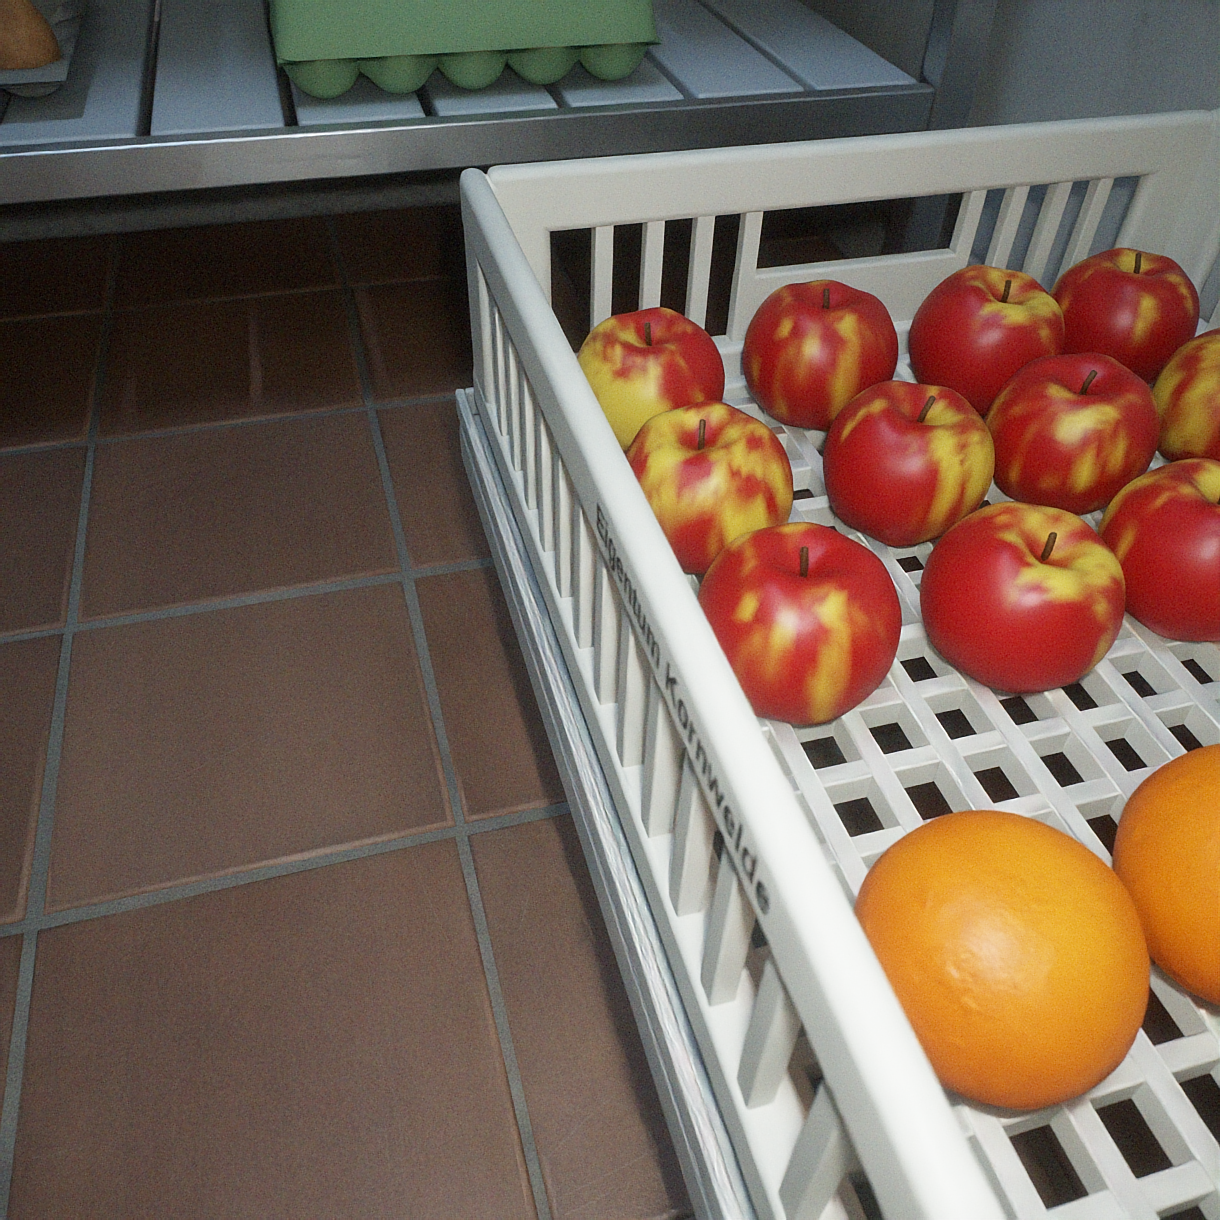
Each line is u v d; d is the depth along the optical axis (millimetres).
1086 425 427
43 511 718
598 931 501
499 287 399
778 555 356
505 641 641
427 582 678
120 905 506
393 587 673
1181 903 274
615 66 706
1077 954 242
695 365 458
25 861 520
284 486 746
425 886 516
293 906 506
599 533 304
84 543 698
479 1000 475
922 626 417
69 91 684
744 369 506
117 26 790
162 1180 417
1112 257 530
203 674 614
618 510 284
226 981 478
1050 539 361
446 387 846
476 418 544
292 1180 418
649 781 306
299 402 824
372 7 641
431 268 997
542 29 674
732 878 240
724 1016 281
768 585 339
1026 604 352
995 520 369
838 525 476
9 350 871
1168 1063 292
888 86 739
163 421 801
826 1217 246
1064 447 432
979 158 508
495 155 685
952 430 414
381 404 829
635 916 322
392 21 648
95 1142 427
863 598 340
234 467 761
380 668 621
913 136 494
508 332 410
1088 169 529
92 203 1004
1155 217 561
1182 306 508
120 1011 467
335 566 685
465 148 676
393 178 1066
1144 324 507
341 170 664
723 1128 292
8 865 518
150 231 1039
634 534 276
